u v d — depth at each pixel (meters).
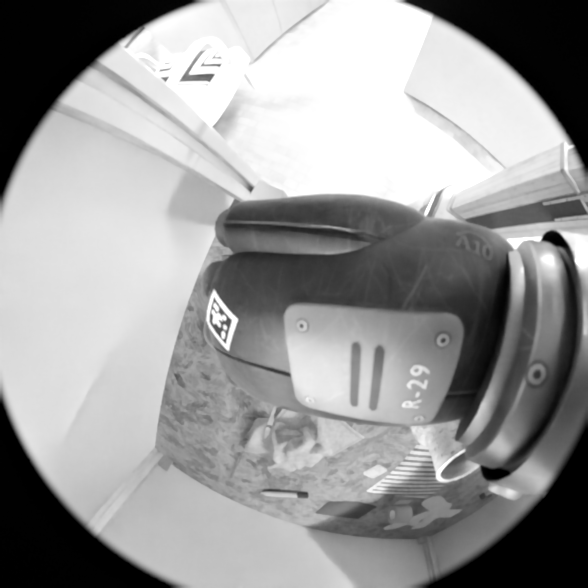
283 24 0.637
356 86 0.817
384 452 0.340
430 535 0.439
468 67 0.342
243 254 0.061
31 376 0.072
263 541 0.363
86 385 0.150
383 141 0.887
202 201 0.224
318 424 0.313
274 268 0.053
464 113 0.630
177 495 0.390
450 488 0.350
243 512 0.445
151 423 0.386
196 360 0.353
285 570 0.276
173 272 0.249
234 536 0.346
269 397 0.067
